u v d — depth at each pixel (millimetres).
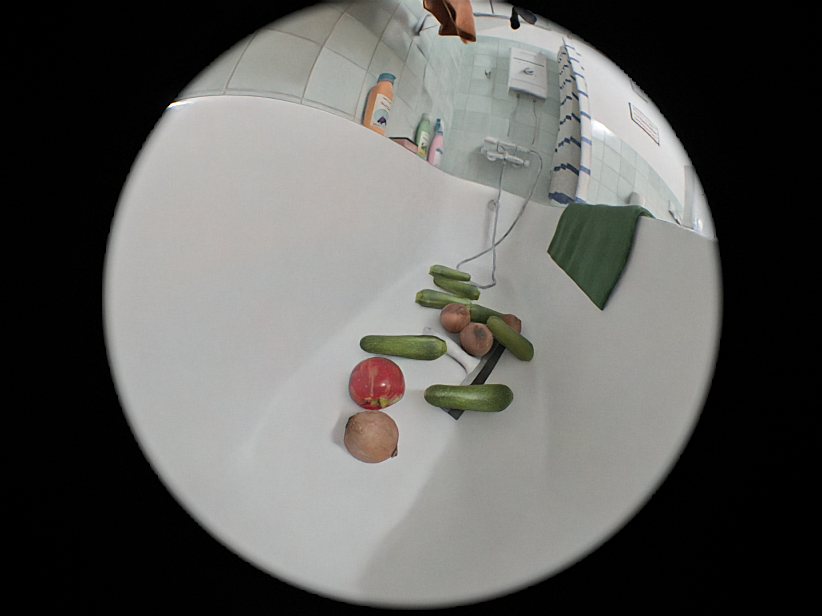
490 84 452
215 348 122
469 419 253
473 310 460
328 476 140
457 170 855
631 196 360
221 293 130
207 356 109
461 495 139
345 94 187
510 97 465
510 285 755
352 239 352
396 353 324
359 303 421
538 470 146
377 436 157
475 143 729
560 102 326
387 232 475
